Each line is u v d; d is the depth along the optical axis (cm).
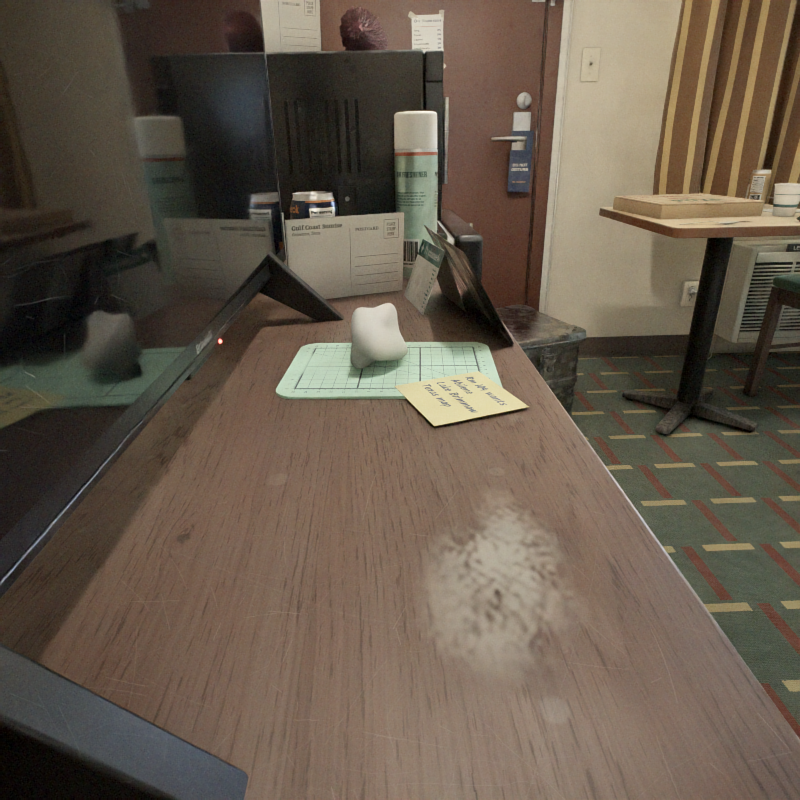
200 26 39.9
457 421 39.5
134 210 28.3
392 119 91.6
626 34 219.7
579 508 30.1
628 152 236.8
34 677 15.2
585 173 239.6
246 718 19.3
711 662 21.1
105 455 24.7
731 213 176.1
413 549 27.3
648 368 257.9
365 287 74.8
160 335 31.1
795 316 247.6
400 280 76.4
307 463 35.0
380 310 48.8
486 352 52.5
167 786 15.6
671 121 207.5
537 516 29.5
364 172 94.7
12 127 19.1
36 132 20.4
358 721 19.2
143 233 29.3
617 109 230.1
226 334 60.0
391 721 19.1
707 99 202.4
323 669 21.1
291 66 88.2
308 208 76.6
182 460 35.6
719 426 204.1
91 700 15.8
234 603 24.3
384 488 32.3
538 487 32.0
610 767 17.6
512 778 17.3
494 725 18.9
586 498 31.0
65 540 28.5
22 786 14.9
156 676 21.0
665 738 18.4
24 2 19.9
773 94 199.4
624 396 225.9
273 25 95.4
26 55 19.9
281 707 19.7
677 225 161.4
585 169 238.9
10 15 19.1
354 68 88.6
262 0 93.1
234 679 20.8
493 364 49.6
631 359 269.1
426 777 17.4
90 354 23.6
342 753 18.2
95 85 24.8
